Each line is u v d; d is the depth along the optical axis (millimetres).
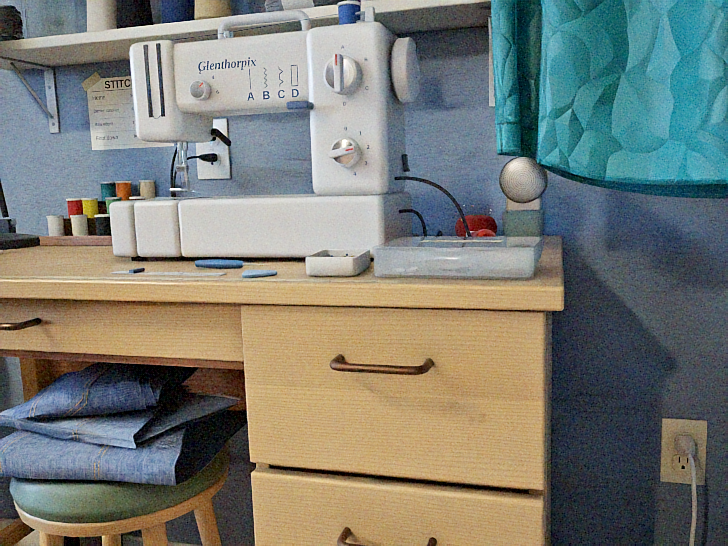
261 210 869
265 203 866
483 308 650
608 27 622
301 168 1245
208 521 1089
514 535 684
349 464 725
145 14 1173
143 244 926
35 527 890
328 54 840
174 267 863
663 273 1097
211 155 1264
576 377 1161
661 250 1093
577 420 1171
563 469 1191
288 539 760
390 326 688
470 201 1167
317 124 858
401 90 855
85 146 1368
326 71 825
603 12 621
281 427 741
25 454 884
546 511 693
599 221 1113
